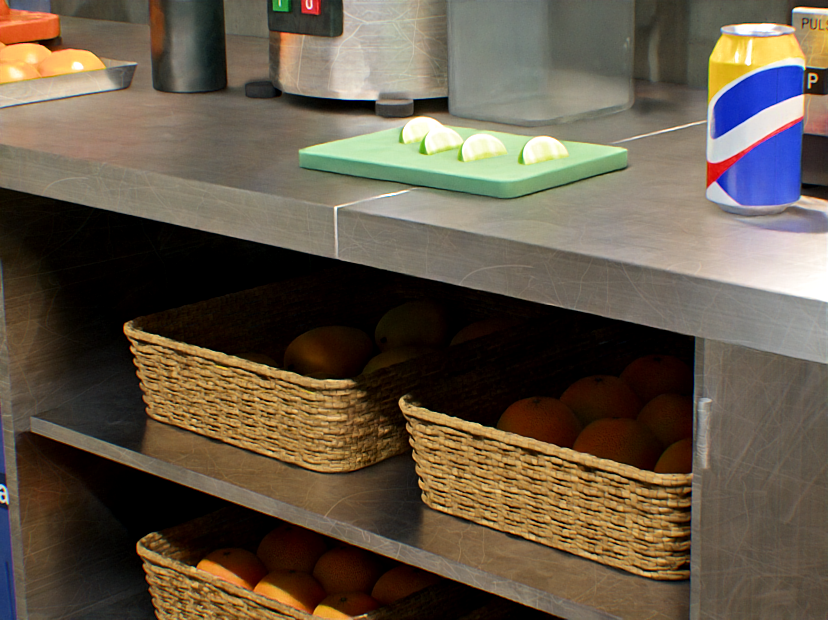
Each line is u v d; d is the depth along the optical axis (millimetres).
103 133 1744
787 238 1303
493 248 1326
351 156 1540
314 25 1817
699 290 1213
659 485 1425
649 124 1737
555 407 1632
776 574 1241
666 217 1371
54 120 1816
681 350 1865
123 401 1906
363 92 1819
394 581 1845
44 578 1914
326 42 1822
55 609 1931
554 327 1853
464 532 1558
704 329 1216
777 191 1356
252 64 2153
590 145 1567
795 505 1220
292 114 1825
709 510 1268
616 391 1683
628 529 1458
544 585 1453
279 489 1661
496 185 1441
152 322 1872
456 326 2070
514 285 1319
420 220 1377
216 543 1980
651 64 1981
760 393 1221
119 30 2472
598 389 1681
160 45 1956
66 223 1862
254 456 1743
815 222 1347
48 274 1857
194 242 1983
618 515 1574
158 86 1972
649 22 1972
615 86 1952
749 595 1259
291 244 1467
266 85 1922
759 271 1218
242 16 2394
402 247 1386
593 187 1476
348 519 1591
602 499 1467
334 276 2044
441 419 1559
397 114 1799
